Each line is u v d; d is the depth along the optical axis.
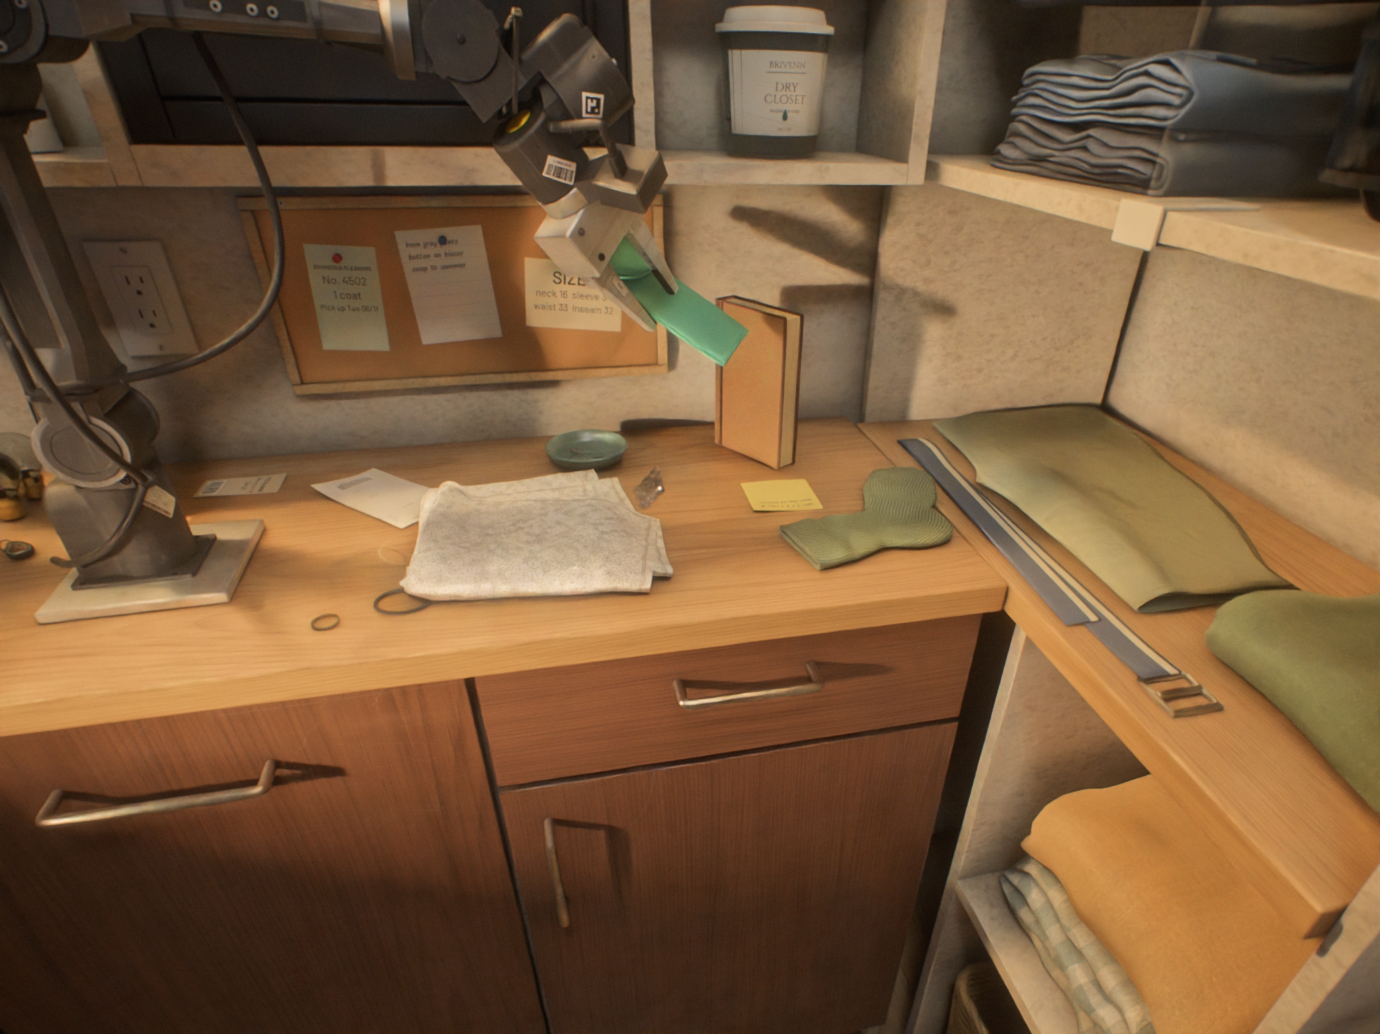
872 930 1.047
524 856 0.811
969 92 0.871
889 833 0.936
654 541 0.756
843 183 0.779
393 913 0.813
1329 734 0.542
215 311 0.844
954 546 0.791
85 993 0.773
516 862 0.813
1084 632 0.672
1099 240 1.003
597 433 0.961
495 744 0.723
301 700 0.646
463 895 0.822
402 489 0.863
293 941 0.801
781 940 1.009
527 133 0.590
